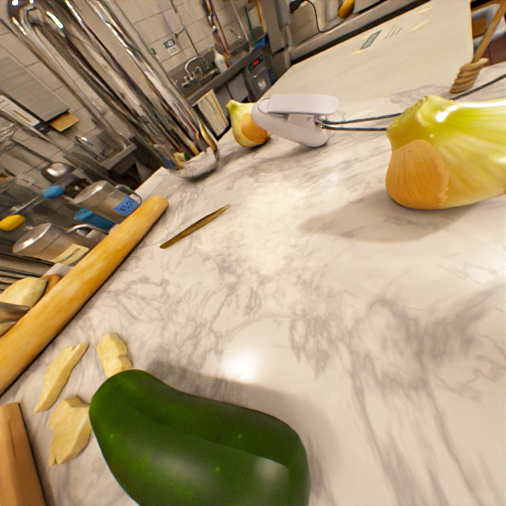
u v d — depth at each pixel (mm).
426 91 233
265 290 153
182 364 143
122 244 263
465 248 115
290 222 189
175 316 175
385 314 111
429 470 74
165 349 157
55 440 136
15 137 1281
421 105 92
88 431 138
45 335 214
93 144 1611
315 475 84
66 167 1238
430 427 80
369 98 351
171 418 88
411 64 366
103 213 298
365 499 76
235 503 61
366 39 604
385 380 94
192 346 149
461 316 97
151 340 169
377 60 452
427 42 399
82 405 149
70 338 220
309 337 119
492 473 68
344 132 252
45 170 1189
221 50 2385
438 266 114
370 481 78
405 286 115
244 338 136
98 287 254
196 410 92
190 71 2114
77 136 1430
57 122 1382
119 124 1687
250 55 2124
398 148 111
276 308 140
